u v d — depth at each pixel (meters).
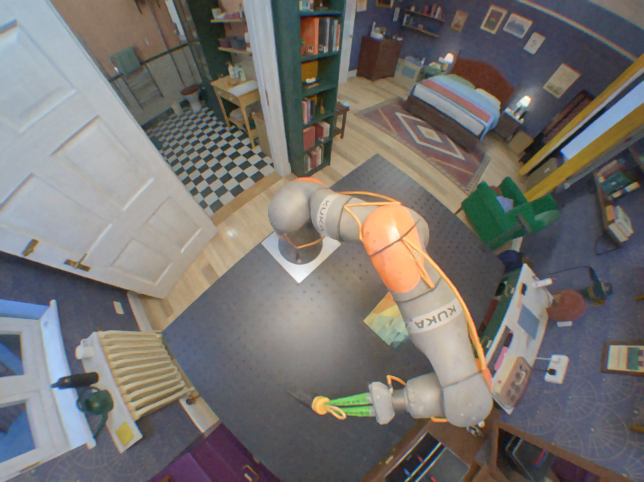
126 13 1.290
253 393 0.772
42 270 0.701
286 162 2.090
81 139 0.523
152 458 0.619
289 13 0.721
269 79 1.165
